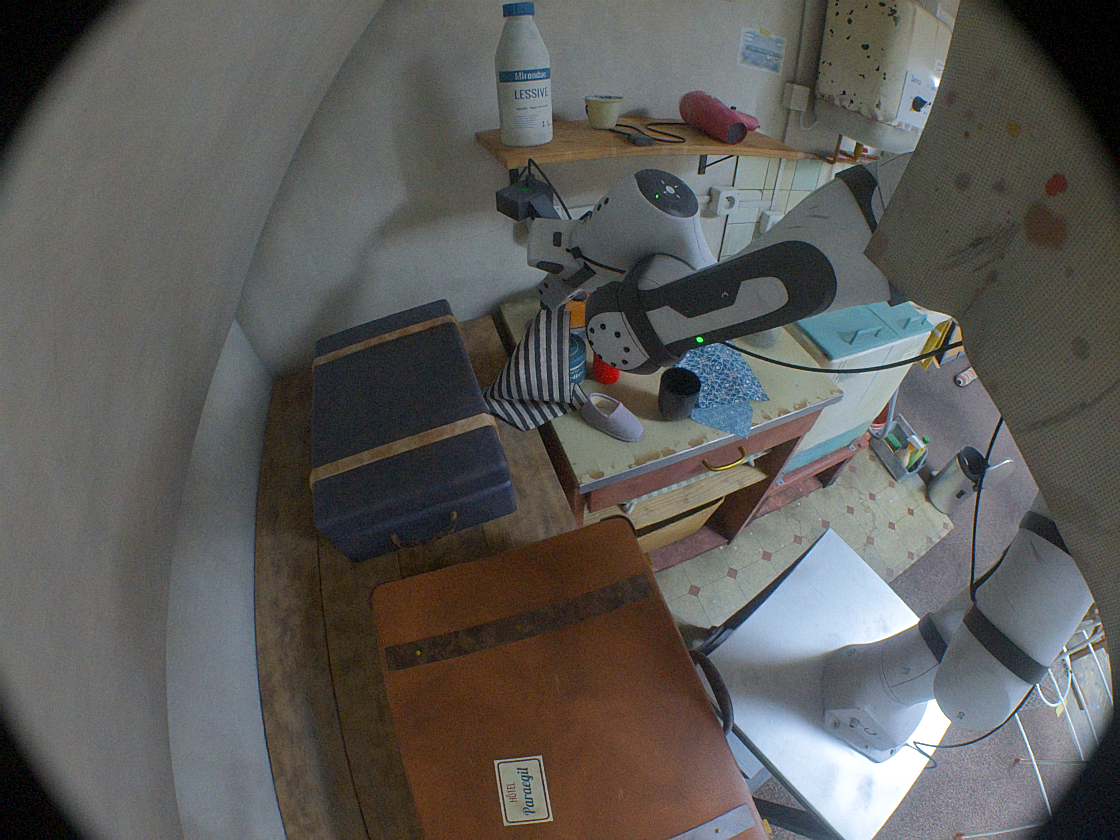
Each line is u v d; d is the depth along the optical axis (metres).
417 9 0.479
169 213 0.138
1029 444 0.100
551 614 0.464
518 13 0.426
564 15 0.558
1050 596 0.175
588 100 0.622
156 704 0.250
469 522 0.675
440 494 0.591
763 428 0.805
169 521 0.388
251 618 0.584
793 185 1.003
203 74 0.091
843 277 0.249
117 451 0.157
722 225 1.067
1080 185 0.052
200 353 0.416
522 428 0.818
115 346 0.125
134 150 0.074
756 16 0.599
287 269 0.775
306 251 0.765
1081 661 0.850
